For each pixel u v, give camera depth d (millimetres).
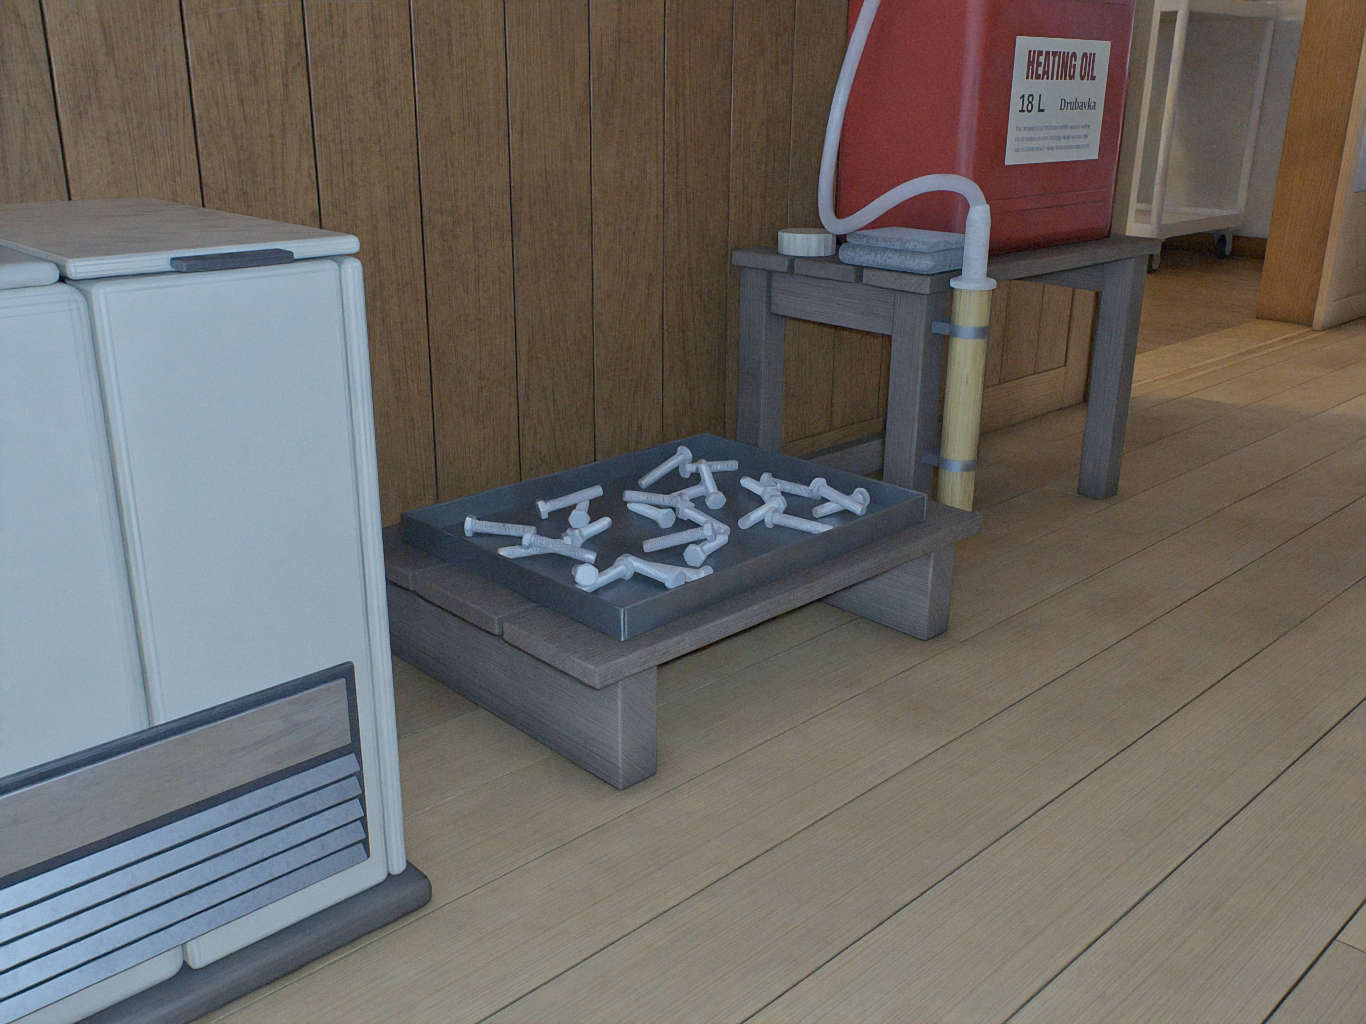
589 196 1354
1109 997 786
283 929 803
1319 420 2147
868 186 1450
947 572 1275
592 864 912
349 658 783
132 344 642
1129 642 1285
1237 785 1025
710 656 1243
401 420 1257
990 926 850
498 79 1238
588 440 1440
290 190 1116
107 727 683
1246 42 4022
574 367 1399
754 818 971
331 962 810
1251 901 880
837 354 1724
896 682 1193
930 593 1263
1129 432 2058
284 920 798
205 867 735
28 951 669
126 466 656
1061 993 789
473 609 1045
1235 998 786
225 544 706
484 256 1278
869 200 1454
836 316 1414
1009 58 1350
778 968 808
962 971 807
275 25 1071
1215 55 4100
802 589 1091
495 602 1051
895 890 887
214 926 745
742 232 1534
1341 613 1362
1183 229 3782
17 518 624
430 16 1170
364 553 777
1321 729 1116
